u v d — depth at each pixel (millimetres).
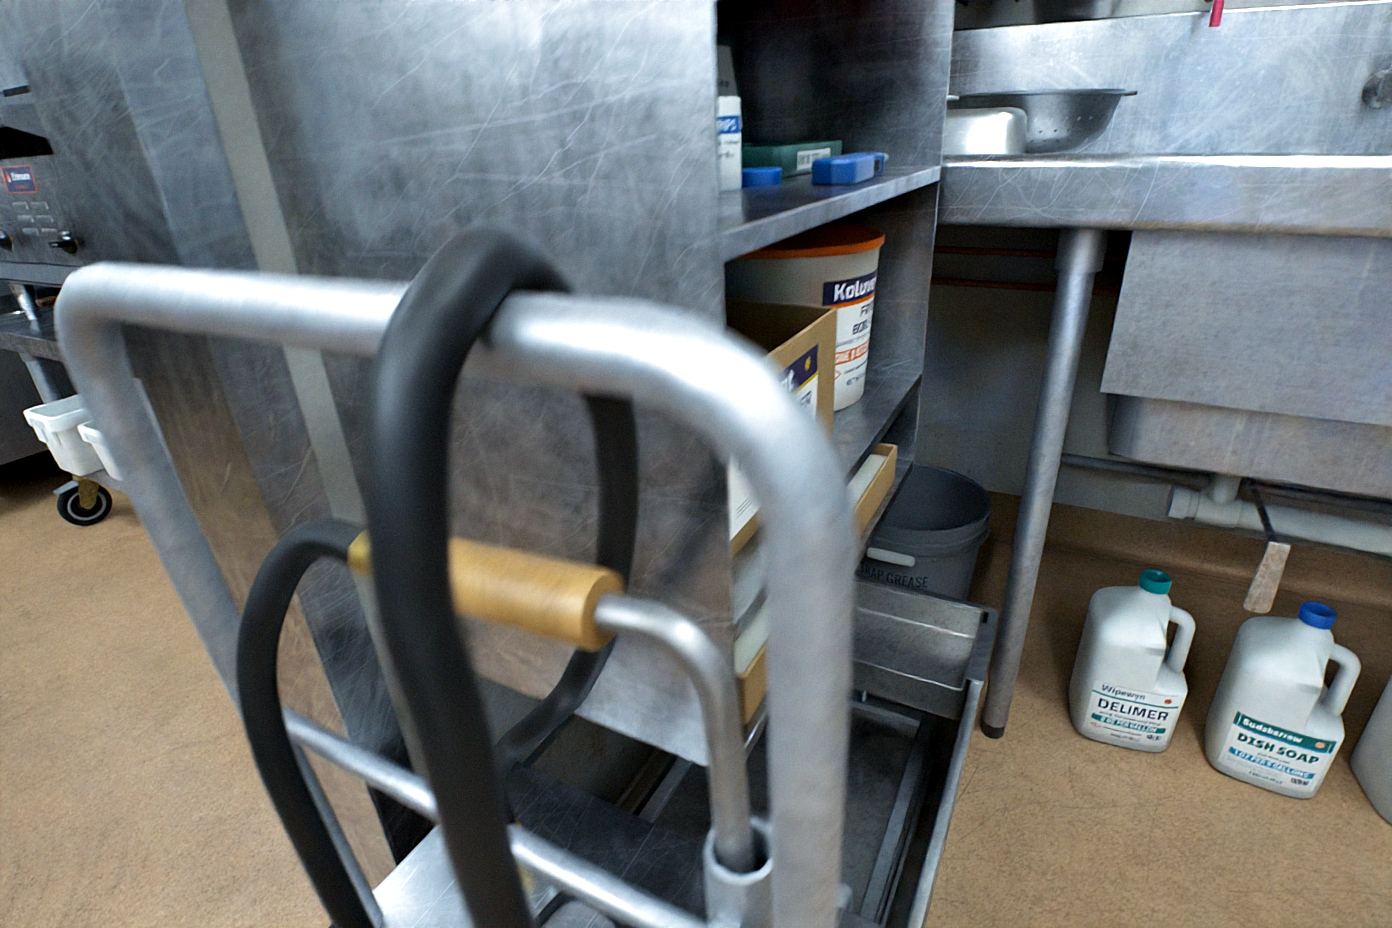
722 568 445
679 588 470
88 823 1092
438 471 178
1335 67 1122
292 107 459
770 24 826
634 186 366
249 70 464
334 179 467
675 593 473
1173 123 1253
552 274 242
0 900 976
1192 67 1209
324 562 586
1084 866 973
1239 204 709
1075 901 929
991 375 1652
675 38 325
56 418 1737
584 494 476
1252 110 1194
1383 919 880
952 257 1588
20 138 1506
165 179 437
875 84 800
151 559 1816
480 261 182
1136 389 859
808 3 798
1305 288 741
